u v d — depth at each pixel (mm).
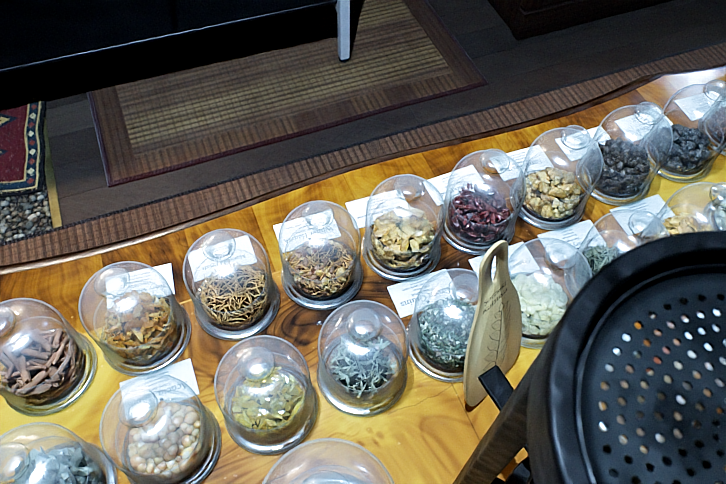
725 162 826
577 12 2142
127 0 1859
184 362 651
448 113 1942
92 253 728
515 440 352
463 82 2015
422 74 2032
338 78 2013
